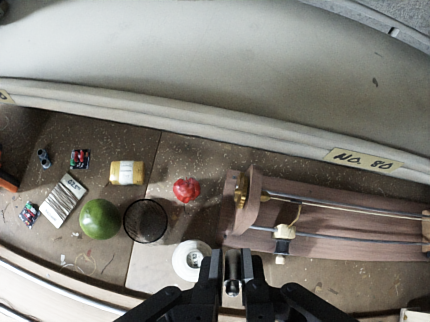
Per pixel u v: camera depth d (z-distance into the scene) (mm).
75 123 528
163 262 441
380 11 211
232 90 176
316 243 457
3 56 177
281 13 215
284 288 128
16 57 176
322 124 172
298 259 461
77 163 494
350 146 155
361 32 221
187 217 476
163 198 486
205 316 106
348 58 202
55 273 390
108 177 491
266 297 123
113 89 169
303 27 210
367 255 452
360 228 473
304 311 110
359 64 201
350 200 495
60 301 371
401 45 225
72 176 484
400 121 182
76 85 154
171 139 532
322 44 204
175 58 183
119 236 451
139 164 481
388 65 207
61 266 416
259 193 353
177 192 468
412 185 541
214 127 166
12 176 439
